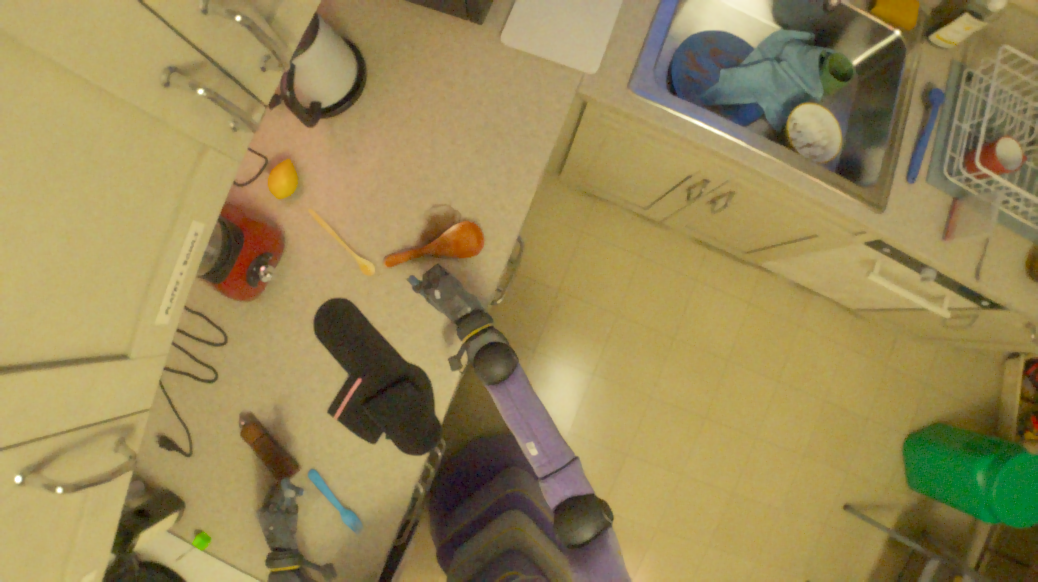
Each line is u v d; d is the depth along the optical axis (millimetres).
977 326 1356
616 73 1048
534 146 1041
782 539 1896
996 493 1440
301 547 1005
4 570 404
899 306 1532
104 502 518
